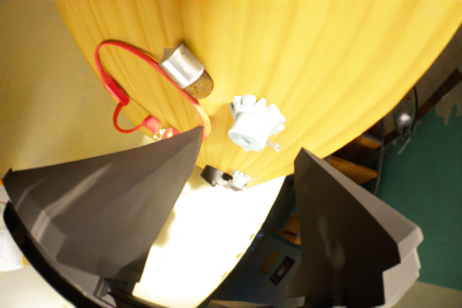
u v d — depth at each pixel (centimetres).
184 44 8.5
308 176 6.4
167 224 36.3
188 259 31.5
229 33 6.6
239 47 7.0
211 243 34.0
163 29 8.1
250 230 35.5
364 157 92.6
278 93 8.1
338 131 7.6
